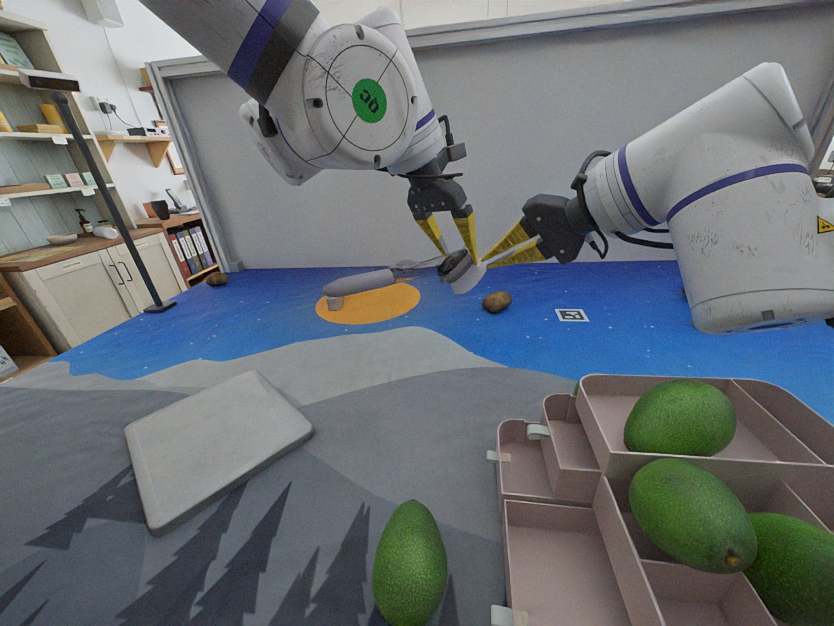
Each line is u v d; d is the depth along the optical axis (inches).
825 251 9.76
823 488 10.60
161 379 25.54
